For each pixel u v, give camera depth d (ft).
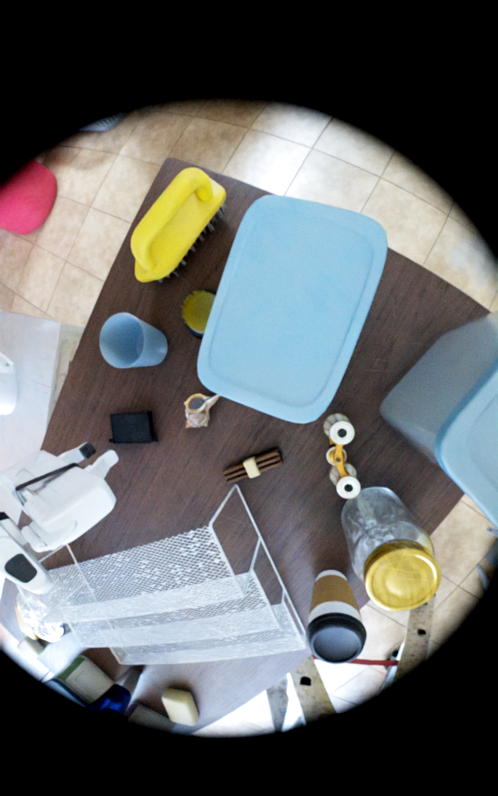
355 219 0.709
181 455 1.332
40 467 1.144
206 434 1.282
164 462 1.363
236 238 0.809
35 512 0.864
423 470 1.037
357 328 0.748
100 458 1.123
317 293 0.772
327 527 1.174
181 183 0.901
